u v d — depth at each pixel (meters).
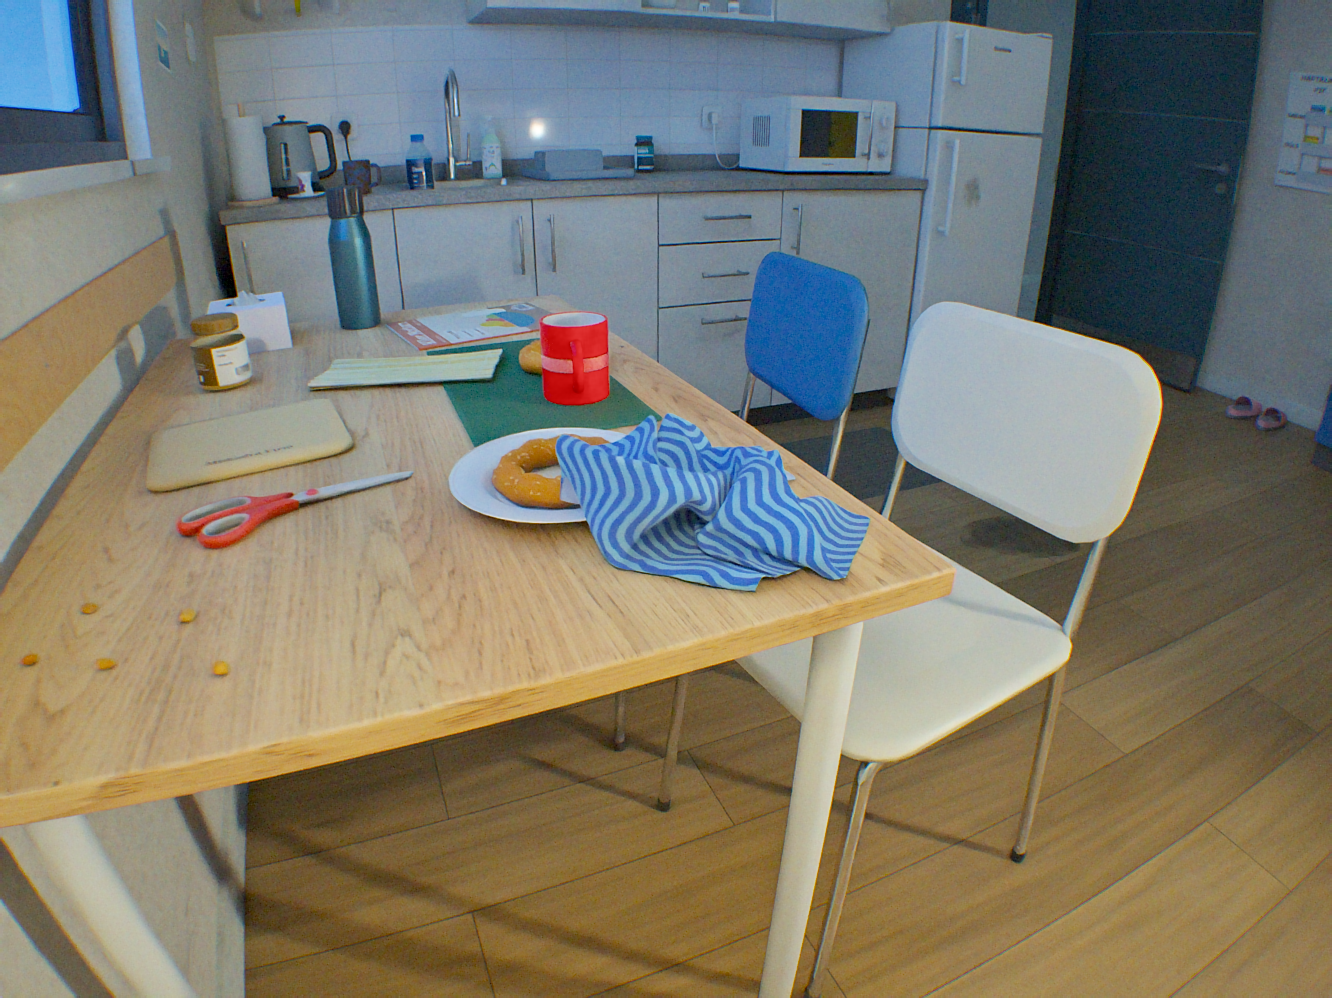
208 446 0.760
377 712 0.423
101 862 0.445
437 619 0.507
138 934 0.473
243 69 2.169
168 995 0.498
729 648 0.498
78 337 0.828
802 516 0.553
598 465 0.563
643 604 0.522
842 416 1.256
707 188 2.305
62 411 0.774
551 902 1.085
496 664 0.464
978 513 2.197
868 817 1.220
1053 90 4.928
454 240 2.107
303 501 0.656
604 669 0.465
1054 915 1.022
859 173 2.820
